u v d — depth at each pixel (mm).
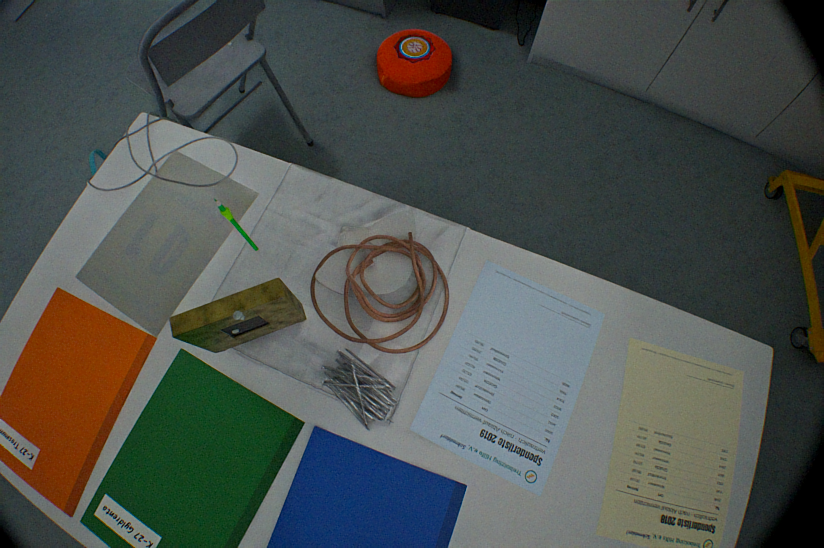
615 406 596
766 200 1536
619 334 635
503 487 562
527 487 560
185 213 732
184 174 762
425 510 550
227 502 557
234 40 1284
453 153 1640
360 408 600
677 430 578
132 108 1782
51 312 665
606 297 657
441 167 1618
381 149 1656
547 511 548
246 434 591
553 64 1768
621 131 1665
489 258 686
